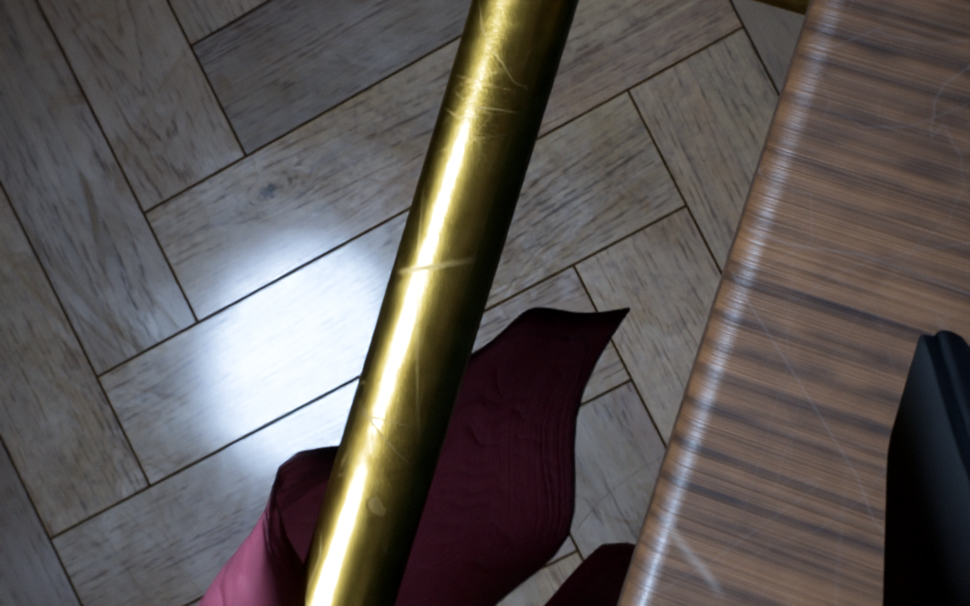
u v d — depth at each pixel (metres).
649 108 1.180
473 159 0.347
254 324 1.243
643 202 1.183
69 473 1.276
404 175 1.216
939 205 0.263
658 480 0.276
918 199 0.264
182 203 1.250
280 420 1.242
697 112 1.174
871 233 0.265
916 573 0.155
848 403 0.267
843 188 0.266
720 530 0.272
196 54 1.243
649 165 1.182
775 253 0.268
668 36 1.175
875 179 0.265
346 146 1.224
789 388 0.269
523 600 1.212
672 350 1.184
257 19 1.233
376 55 1.217
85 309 1.268
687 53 1.173
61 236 1.270
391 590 0.359
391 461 0.353
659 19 1.176
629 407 1.191
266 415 1.244
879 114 0.264
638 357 1.189
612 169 1.187
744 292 0.270
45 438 1.279
